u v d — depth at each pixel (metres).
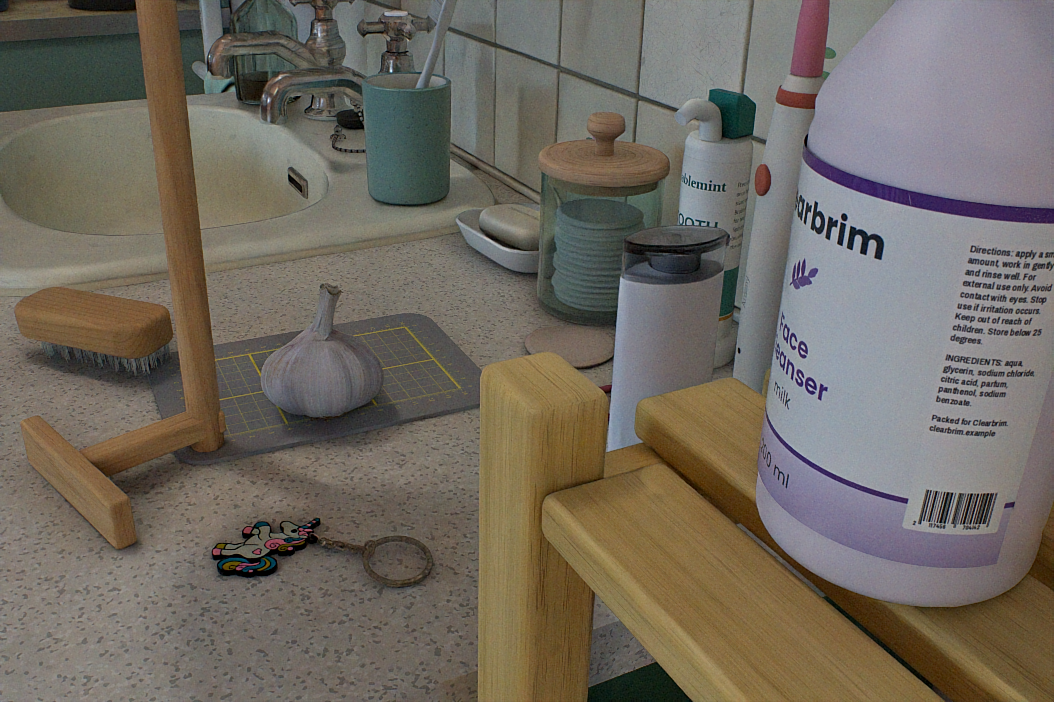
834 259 0.183
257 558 0.438
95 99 1.783
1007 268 0.166
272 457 0.516
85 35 1.721
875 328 0.180
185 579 0.428
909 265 0.172
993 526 0.189
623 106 0.755
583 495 0.236
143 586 0.423
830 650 0.191
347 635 0.400
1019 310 0.169
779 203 0.484
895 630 0.204
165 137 0.442
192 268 0.471
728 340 0.618
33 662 0.381
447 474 0.506
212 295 0.699
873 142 0.171
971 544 0.190
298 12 1.465
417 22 0.906
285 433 0.532
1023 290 0.167
